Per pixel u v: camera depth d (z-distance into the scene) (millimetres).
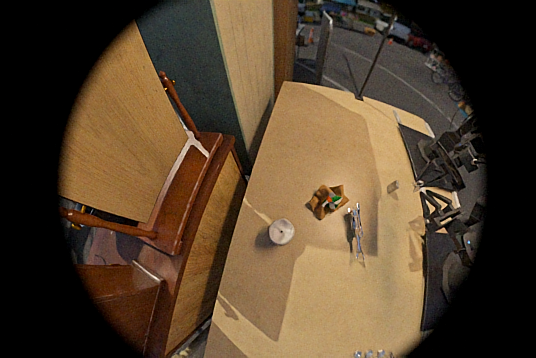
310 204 446
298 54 2863
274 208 468
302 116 656
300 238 425
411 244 389
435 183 266
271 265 393
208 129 647
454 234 190
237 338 296
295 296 352
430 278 306
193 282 399
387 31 370
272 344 288
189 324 371
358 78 2349
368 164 536
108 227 182
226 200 586
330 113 670
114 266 222
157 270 303
